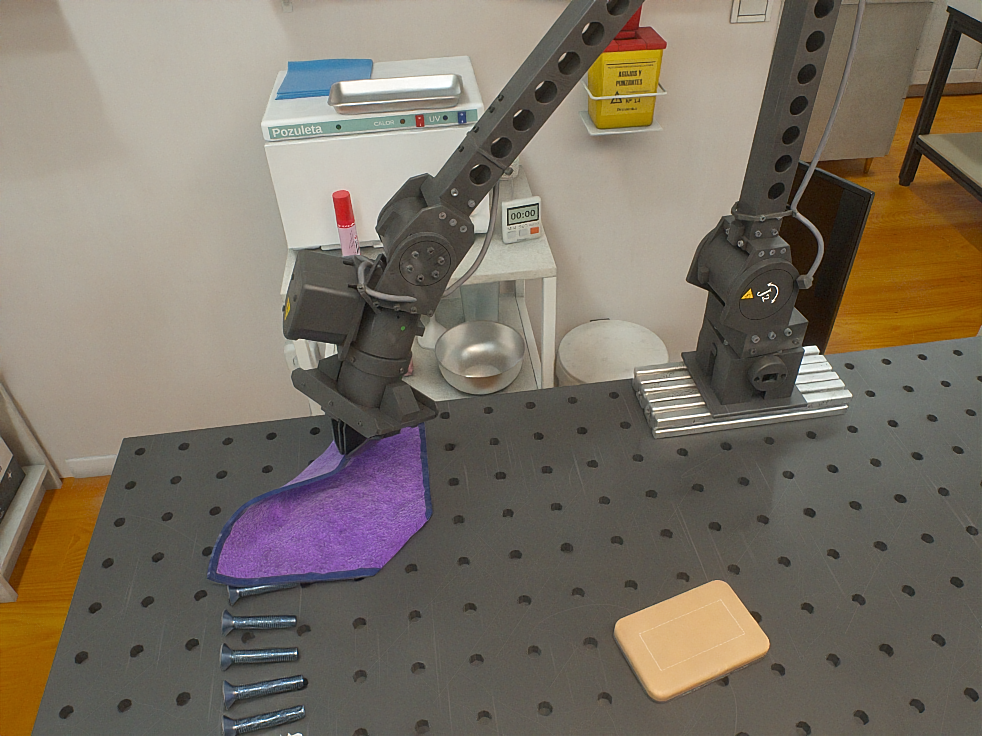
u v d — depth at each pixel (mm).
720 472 794
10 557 1759
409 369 1517
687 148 1580
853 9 2691
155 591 703
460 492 786
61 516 1889
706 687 615
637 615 654
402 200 629
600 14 533
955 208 2944
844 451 810
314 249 1314
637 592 687
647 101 1391
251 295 1690
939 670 615
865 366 916
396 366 666
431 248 594
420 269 606
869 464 794
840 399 835
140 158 1451
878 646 635
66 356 1736
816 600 673
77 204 1496
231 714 610
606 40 547
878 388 885
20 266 1569
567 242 1699
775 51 618
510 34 1385
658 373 882
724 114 1538
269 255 1629
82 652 657
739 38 1437
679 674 610
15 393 1788
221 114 1416
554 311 1301
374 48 1372
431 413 707
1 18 1252
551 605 680
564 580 700
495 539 739
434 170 1208
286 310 646
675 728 590
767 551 716
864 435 827
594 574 704
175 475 817
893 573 690
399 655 647
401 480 796
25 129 1383
